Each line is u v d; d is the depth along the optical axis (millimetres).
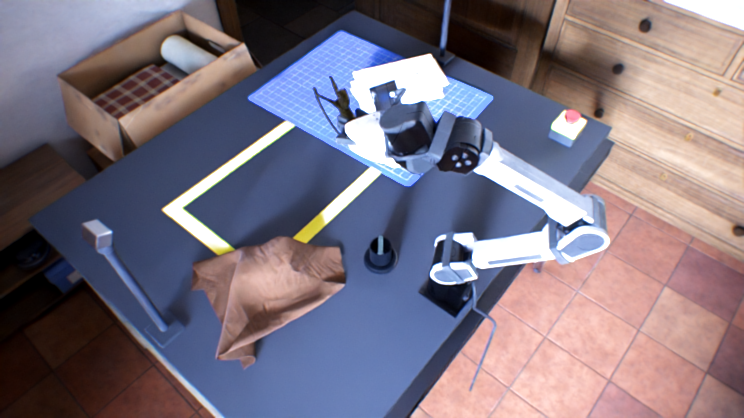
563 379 1800
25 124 1805
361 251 1220
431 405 1747
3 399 1761
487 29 2610
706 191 1911
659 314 1952
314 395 1011
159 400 1760
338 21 1824
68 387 1787
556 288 2024
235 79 1775
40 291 1937
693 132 1807
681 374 1808
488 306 1133
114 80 1834
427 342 1078
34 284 1956
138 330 1097
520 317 1948
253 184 1352
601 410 1733
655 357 1847
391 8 2969
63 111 1886
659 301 1986
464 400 1757
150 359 1852
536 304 1981
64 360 1848
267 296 1135
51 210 1300
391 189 1339
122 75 1849
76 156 2020
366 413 989
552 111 1525
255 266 1136
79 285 1965
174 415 1729
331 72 1638
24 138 1827
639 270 2076
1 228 1647
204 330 1097
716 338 1890
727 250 1987
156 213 1293
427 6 2795
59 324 1936
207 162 1401
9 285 1747
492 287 1162
